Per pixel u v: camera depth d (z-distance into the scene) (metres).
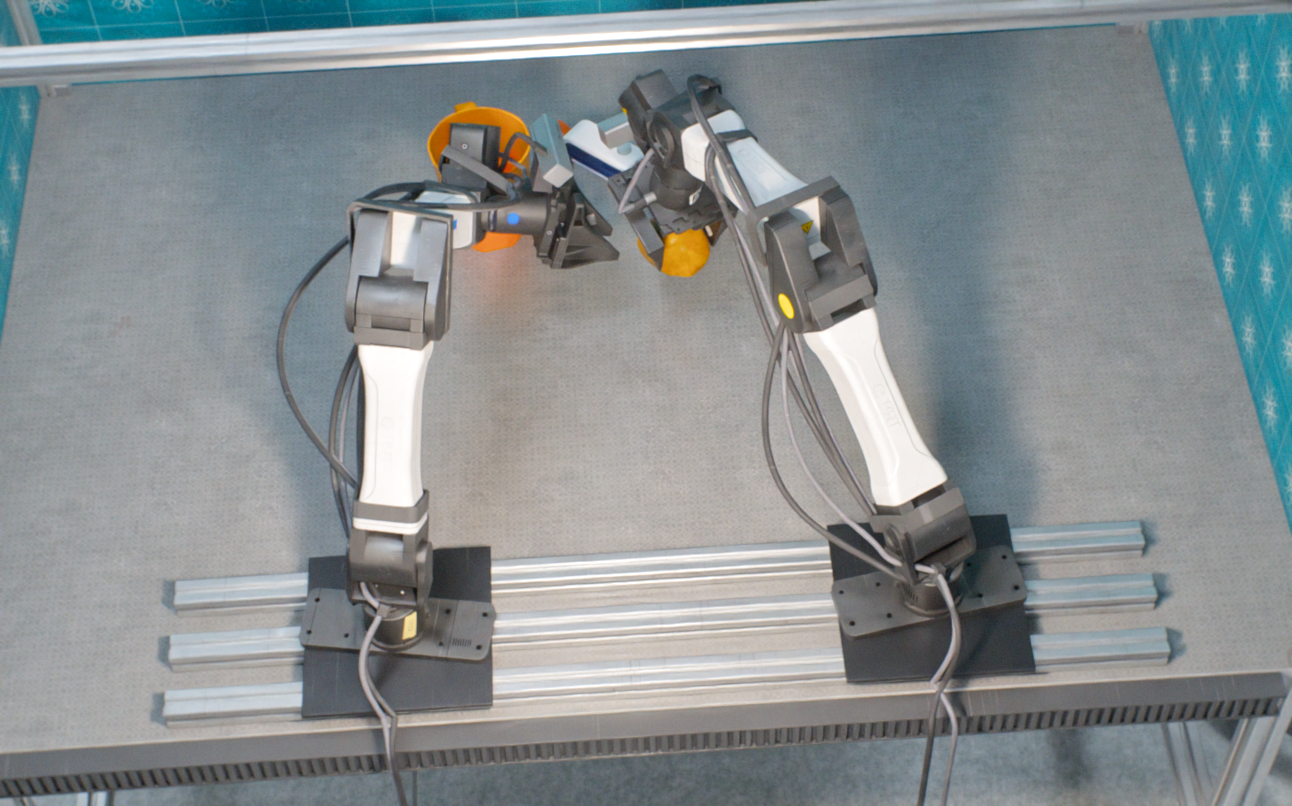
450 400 2.523
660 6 2.805
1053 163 2.731
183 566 2.391
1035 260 2.634
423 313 2.107
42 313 2.617
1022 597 2.289
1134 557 2.369
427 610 2.285
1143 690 2.275
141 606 2.361
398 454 2.155
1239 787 2.522
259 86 2.846
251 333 2.591
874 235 2.664
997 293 2.604
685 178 2.364
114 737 2.264
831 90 2.819
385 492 2.166
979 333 2.567
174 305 2.621
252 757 2.250
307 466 2.470
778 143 2.763
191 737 2.262
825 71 2.840
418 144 2.776
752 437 2.481
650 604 2.312
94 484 2.462
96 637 2.339
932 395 2.512
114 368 2.563
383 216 2.127
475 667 2.263
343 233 2.685
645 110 2.363
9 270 2.645
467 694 2.244
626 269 2.640
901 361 2.544
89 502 2.447
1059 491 2.427
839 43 2.872
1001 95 2.806
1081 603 2.309
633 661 2.270
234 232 2.690
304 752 2.252
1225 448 2.458
